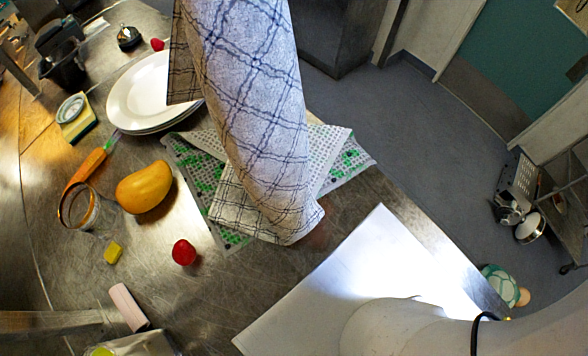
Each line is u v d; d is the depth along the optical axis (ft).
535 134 4.003
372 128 5.082
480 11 3.516
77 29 1.893
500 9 3.092
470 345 0.332
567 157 3.396
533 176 3.774
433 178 4.597
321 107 5.293
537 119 3.872
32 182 1.267
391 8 4.375
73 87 1.689
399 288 1.026
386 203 1.242
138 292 1.026
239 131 0.584
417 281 1.036
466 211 4.287
